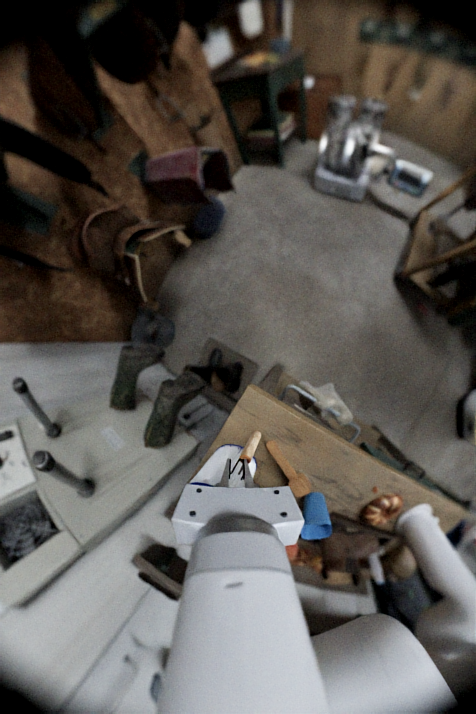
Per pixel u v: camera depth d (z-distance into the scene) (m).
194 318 1.303
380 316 0.897
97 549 0.174
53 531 0.126
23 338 0.473
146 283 1.210
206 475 0.238
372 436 0.833
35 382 0.418
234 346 1.227
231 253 1.162
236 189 1.072
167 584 0.145
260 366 1.186
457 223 0.464
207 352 1.290
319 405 0.386
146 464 0.443
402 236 0.726
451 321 0.649
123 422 0.535
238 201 1.086
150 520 0.338
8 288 0.300
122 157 0.368
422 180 0.320
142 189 0.618
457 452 0.671
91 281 0.761
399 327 0.855
